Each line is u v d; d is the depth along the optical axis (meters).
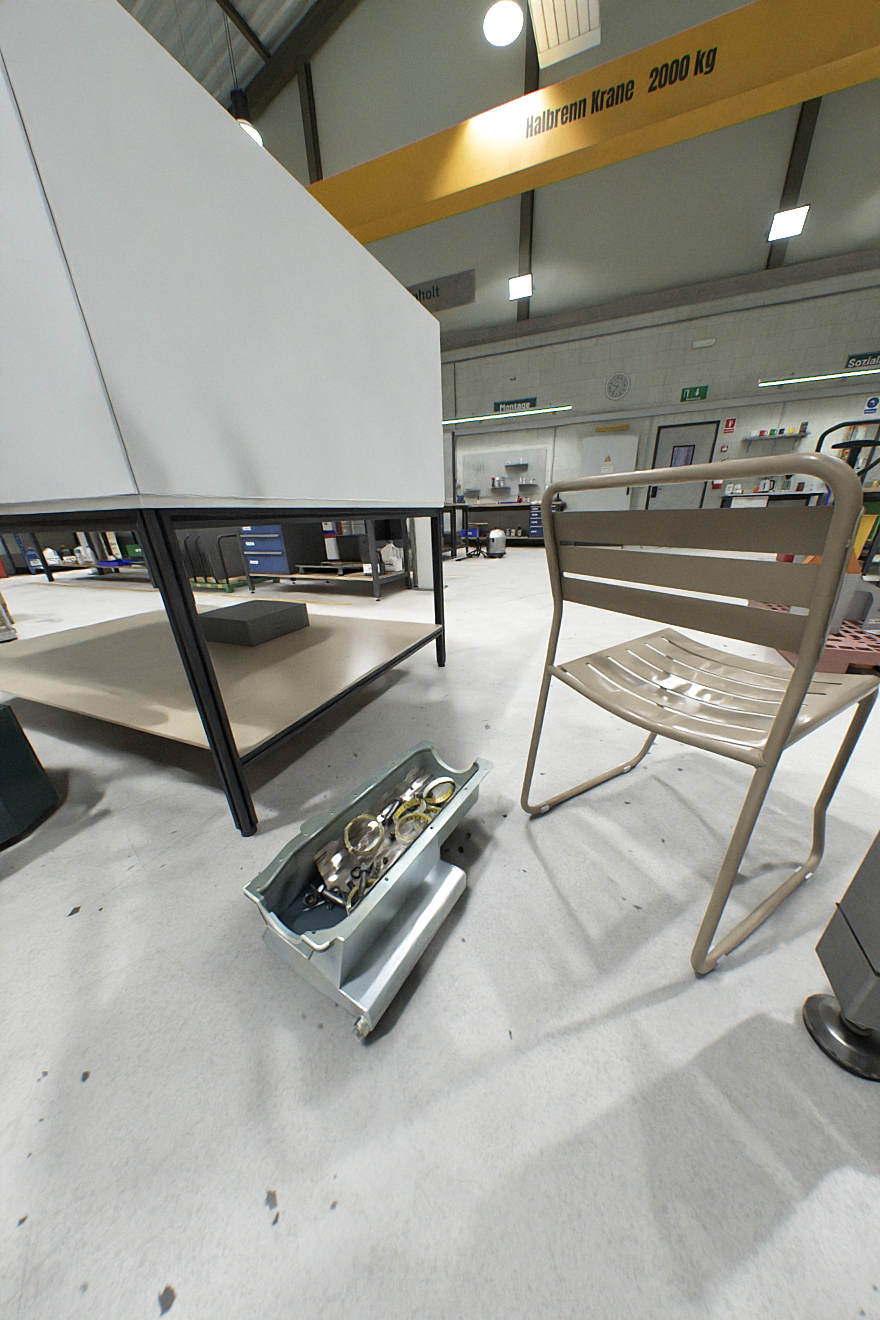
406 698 1.699
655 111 4.859
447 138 5.668
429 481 1.588
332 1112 0.526
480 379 8.040
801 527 0.419
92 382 0.594
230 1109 0.532
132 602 3.902
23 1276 0.418
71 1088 0.556
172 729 1.038
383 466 1.279
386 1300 0.399
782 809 1.022
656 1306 0.392
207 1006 0.645
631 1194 0.457
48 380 0.627
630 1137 0.498
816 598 0.421
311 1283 0.409
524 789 0.965
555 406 7.311
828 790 0.807
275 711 1.117
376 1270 0.415
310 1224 0.444
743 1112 0.516
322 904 0.755
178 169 0.641
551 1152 0.488
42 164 0.502
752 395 6.630
